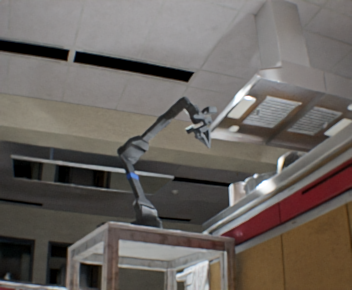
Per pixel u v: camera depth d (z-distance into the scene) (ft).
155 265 6.036
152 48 11.985
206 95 14.286
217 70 12.985
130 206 25.240
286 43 9.470
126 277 25.963
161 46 11.909
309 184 3.904
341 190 3.446
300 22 9.981
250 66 12.783
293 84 7.844
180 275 7.875
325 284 3.432
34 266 24.304
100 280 25.839
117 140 14.671
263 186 4.584
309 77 8.080
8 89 13.666
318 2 10.164
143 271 26.479
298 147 10.540
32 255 24.490
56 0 10.062
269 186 4.463
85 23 10.920
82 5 10.281
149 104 14.792
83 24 10.953
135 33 11.369
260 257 4.554
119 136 14.757
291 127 9.644
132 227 4.497
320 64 12.607
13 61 12.281
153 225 5.285
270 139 9.974
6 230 24.556
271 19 9.802
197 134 5.807
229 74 13.177
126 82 13.527
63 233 25.735
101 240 4.486
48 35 11.287
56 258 35.660
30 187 22.362
